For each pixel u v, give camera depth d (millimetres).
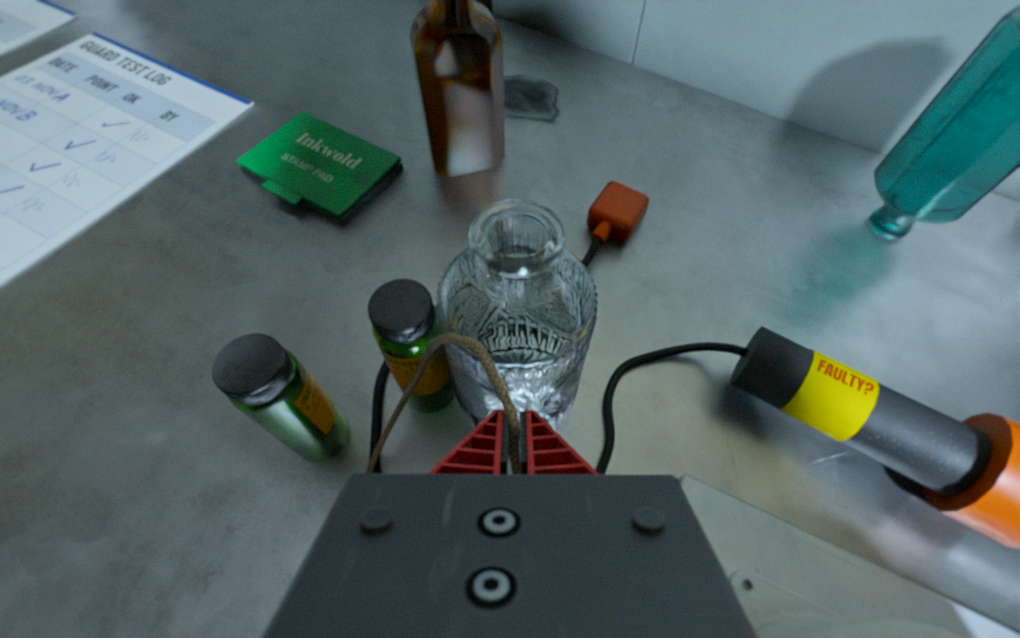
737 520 273
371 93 471
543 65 500
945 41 368
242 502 281
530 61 503
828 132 455
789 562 262
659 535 91
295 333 337
